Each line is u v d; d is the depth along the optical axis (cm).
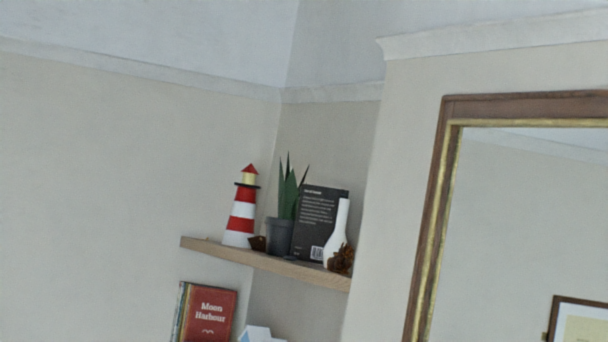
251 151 471.5
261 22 471.2
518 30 253.1
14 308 449.5
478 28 265.1
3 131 446.8
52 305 453.1
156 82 461.1
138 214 460.7
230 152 469.4
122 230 459.2
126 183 459.2
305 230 404.7
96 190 456.3
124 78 457.9
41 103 450.1
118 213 458.7
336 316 405.9
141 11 458.9
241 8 469.0
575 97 231.7
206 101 466.4
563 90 234.8
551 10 246.9
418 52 290.8
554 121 234.9
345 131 421.3
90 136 455.2
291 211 412.1
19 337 450.3
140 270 461.4
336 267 357.3
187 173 465.2
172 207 464.0
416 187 283.6
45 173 451.2
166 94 462.2
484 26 262.9
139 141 460.0
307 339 422.3
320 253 400.9
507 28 256.1
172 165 463.6
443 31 277.9
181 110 463.9
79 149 454.2
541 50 247.8
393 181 293.8
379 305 290.4
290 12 474.1
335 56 437.7
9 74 446.8
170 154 463.3
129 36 458.0
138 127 459.8
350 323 301.8
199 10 464.7
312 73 453.0
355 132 414.5
